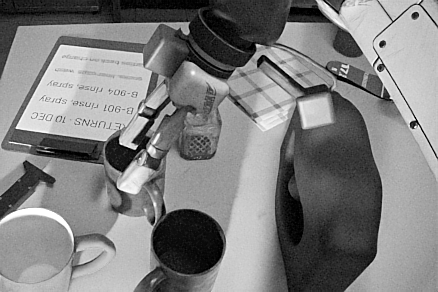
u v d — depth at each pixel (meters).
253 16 0.232
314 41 0.894
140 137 0.339
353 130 0.472
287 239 0.493
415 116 0.173
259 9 0.229
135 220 0.539
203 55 0.250
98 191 0.571
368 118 0.713
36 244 0.453
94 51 0.813
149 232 0.527
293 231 0.501
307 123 0.267
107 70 0.770
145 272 0.484
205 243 0.477
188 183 0.590
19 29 0.869
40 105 0.689
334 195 0.399
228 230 0.535
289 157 0.585
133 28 0.891
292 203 0.533
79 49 0.816
